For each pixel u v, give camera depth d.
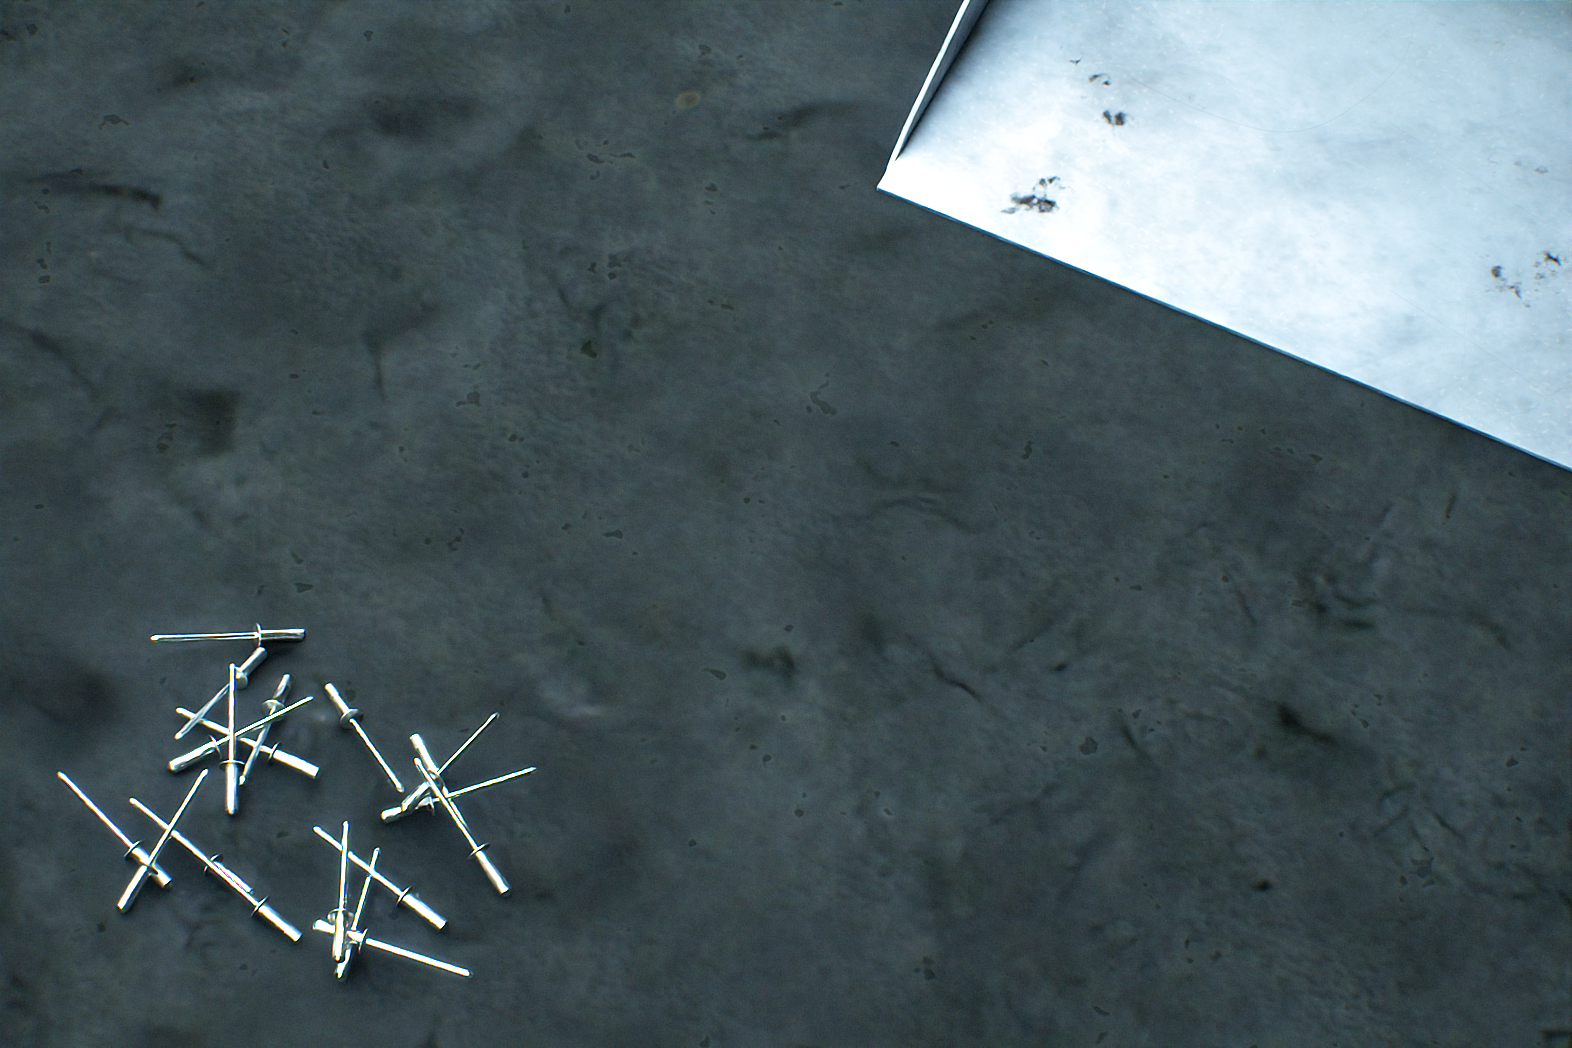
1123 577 1.152
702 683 1.106
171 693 1.076
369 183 1.203
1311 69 1.296
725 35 1.265
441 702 1.088
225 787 1.060
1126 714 1.121
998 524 1.157
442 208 1.201
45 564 1.096
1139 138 1.263
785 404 1.173
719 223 1.214
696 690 1.104
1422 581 1.169
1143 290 1.222
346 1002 1.024
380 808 1.063
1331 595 1.160
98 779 1.055
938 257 1.219
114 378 1.141
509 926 1.046
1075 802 1.100
